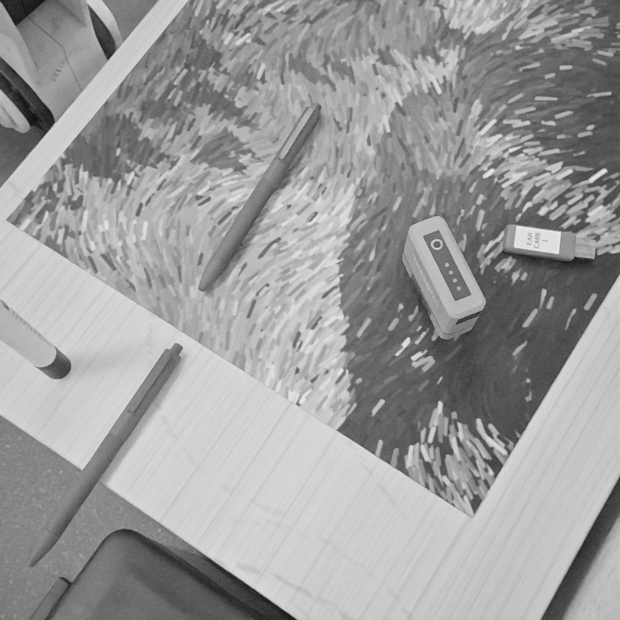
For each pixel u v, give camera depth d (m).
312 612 0.478
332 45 0.583
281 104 0.571
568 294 0.530
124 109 0.570
